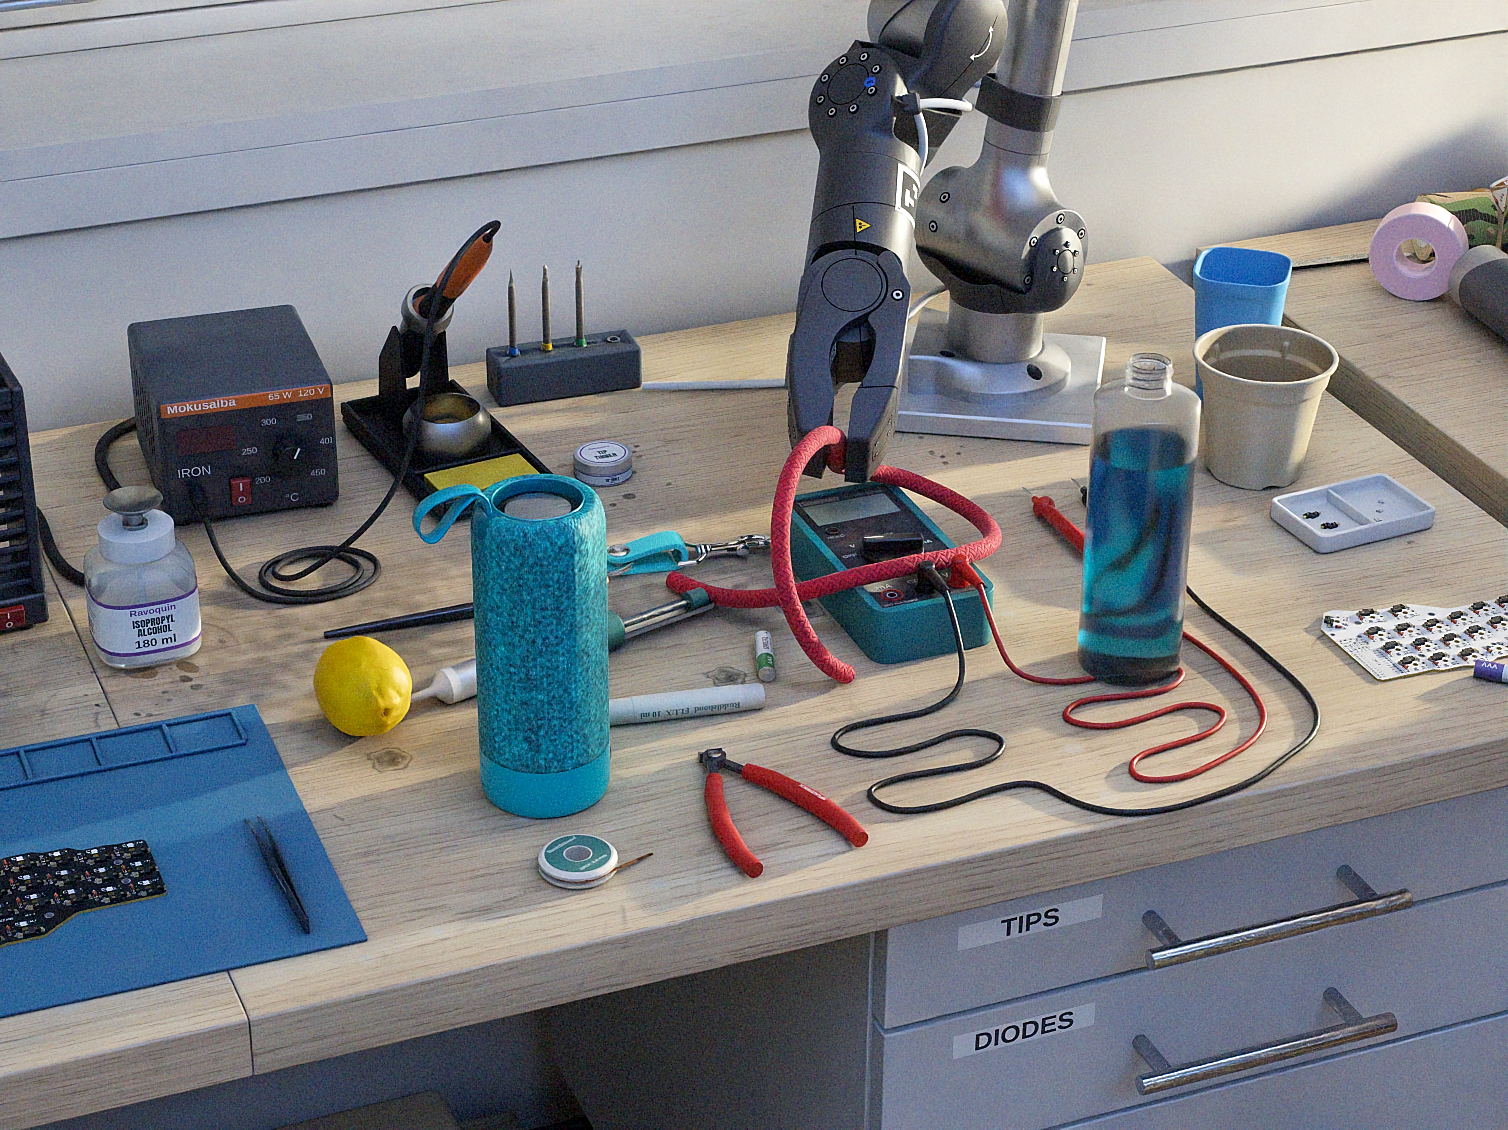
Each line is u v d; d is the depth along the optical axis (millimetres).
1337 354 2294
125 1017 1588
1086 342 2267
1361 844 1869
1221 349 2124
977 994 1807
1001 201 2135
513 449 2109
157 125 2115
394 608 1954
